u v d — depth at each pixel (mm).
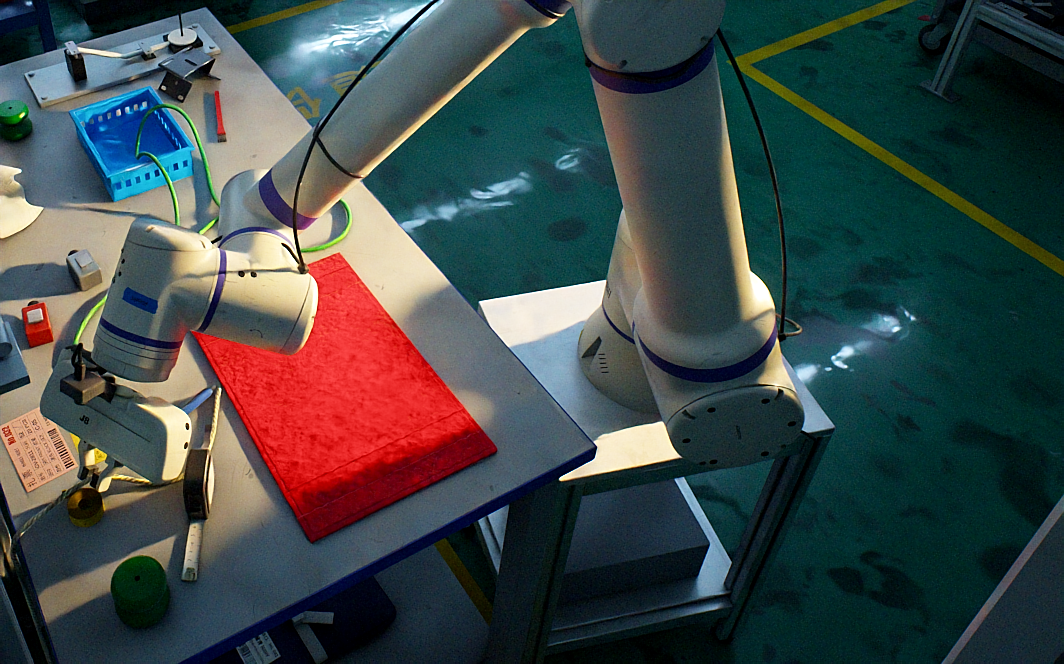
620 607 1741
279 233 1260
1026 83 3124
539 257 2615
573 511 1462
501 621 1517
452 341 1385
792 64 3250
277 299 1182
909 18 3437
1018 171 2807
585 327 1574
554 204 2772
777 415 1208
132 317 1147
